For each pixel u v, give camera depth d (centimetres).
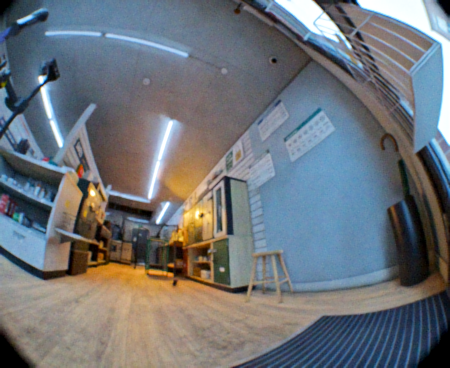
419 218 33.7
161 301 96.8
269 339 38.5
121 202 548.1
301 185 143.4
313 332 34.2
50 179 90.1
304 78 160.2
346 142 106.0
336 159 113.3
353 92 97.4
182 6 97.3
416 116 11.3
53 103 151.7
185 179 404.5
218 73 176.4
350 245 83.9
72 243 103.3
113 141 264.2
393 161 66.2
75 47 96.3
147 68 158.0
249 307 87.7
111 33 103.2
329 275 89.4
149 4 86.9
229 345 37.2
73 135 145.7
